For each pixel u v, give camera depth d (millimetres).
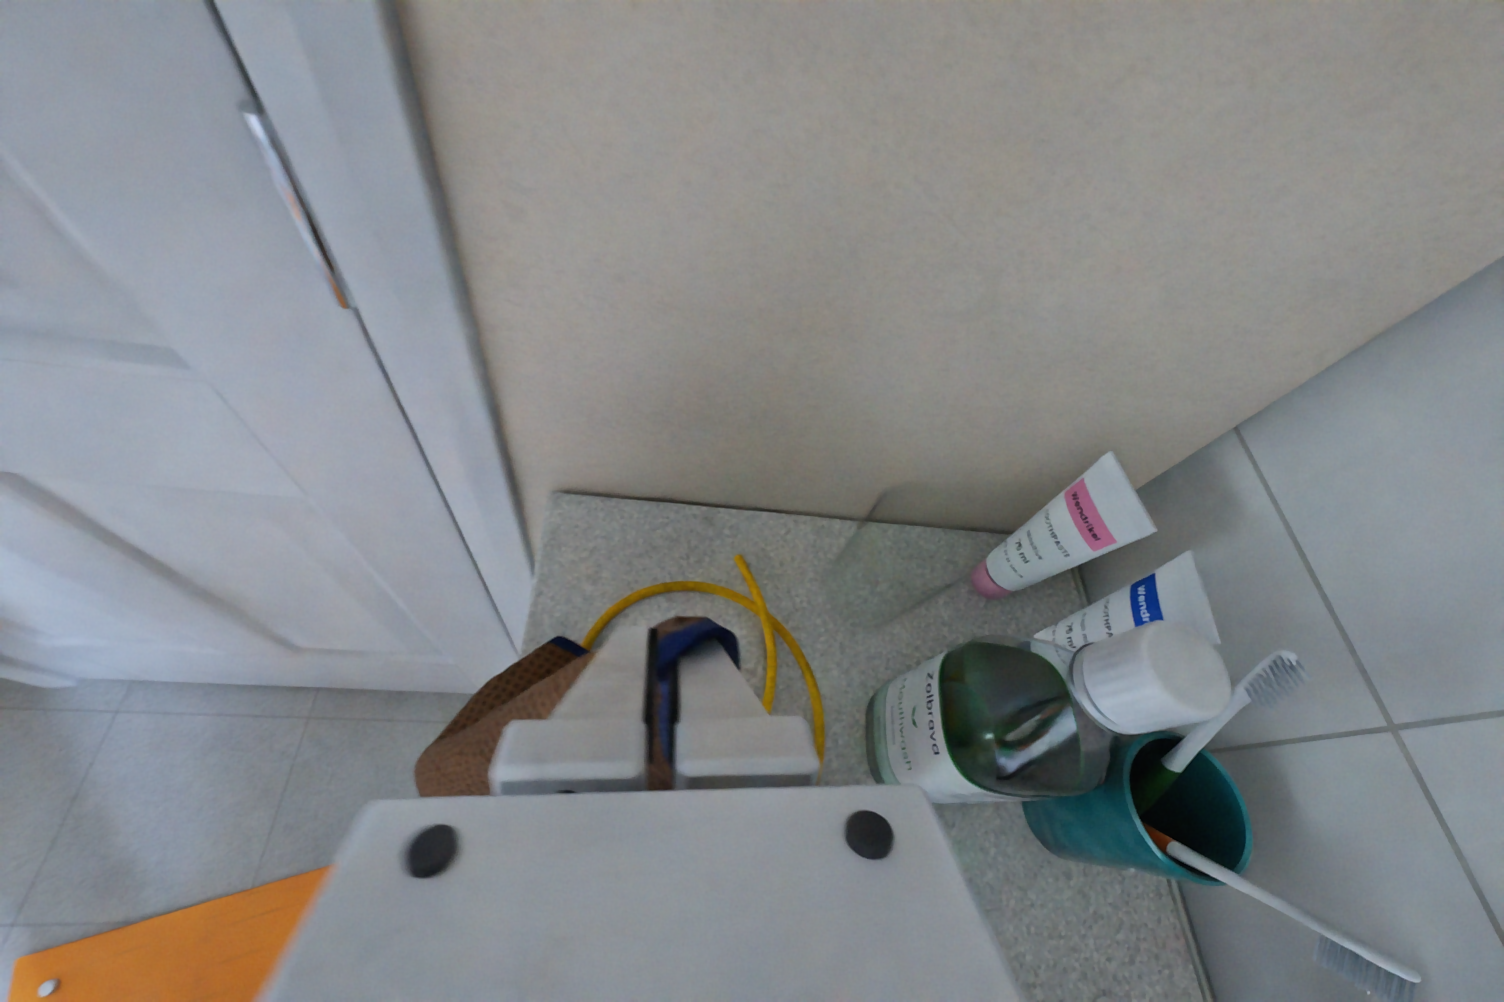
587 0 184
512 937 61
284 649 862
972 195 240
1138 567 436
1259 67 199
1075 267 270
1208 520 386
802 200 242
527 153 225
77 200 245
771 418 370
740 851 72
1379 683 292
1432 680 273
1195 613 319
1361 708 298
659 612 411
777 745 92
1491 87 204
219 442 398
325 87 193
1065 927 362
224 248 265
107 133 221
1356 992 290
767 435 385
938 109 211
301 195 234
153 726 1015
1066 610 475
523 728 92
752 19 188
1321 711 315
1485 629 258
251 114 207
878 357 322
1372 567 299
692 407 360
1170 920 375
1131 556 443
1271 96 207
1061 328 303
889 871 70
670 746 110
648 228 253
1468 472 268
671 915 64
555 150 224
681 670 116
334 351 322
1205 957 363
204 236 260
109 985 847
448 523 502
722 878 68
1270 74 201
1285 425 346
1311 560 326
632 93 207
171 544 550
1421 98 208
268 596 671
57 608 710
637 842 72
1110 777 320
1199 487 395
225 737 1026
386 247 246
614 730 93
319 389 350
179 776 988
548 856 70
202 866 938
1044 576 411
